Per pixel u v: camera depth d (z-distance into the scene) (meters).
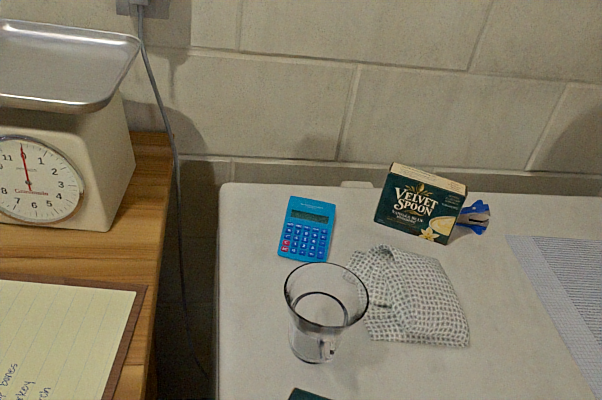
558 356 0.601
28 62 0.610
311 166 0.973
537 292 0.682
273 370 0.532
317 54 0.837
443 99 0.921
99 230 0.651
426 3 0.808
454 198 0.687
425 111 0.931
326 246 0.680
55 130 0.567
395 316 0.595
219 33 0.796
